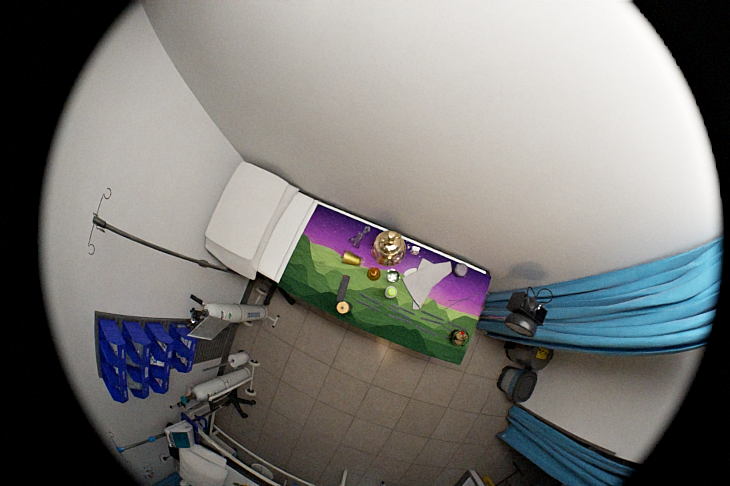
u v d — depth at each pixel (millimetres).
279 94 536
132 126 358
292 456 1355
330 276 1169
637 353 260
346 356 1725
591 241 498
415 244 1224
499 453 1339
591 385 753
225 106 665
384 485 1204
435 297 1143
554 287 919
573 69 169
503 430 1444
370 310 1122
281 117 653
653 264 286
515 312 791
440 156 562
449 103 389
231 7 211
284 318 1804
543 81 230
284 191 1107
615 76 112
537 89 252
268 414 1505
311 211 1275
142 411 427
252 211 1048
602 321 514
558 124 285
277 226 1214
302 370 1673
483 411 1541
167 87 439
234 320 1267
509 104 317
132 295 565
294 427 1482
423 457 1397
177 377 920
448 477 1278
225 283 1442
